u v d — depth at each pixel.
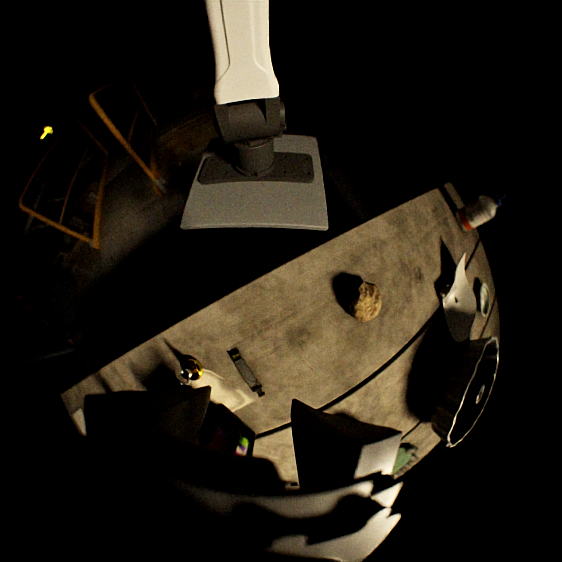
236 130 0.131
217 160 0.242
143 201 1.081
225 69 0.057
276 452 0.188
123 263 1.041
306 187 0.243
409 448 0.158
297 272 0.237
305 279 0.236
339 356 0.219
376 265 0.240
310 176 0.236
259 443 0.192
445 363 0.210
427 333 0.222
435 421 0.145
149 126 1.349
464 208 0.228
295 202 0.238
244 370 0.204
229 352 0.218
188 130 1.617
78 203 1.164
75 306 0.902
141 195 1.094
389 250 0.245
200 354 0.217
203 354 0.217
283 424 0.200
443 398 0.155
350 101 1.924
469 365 0.132
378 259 0.242
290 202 0.238
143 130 1.339
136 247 1.057
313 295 0.232
